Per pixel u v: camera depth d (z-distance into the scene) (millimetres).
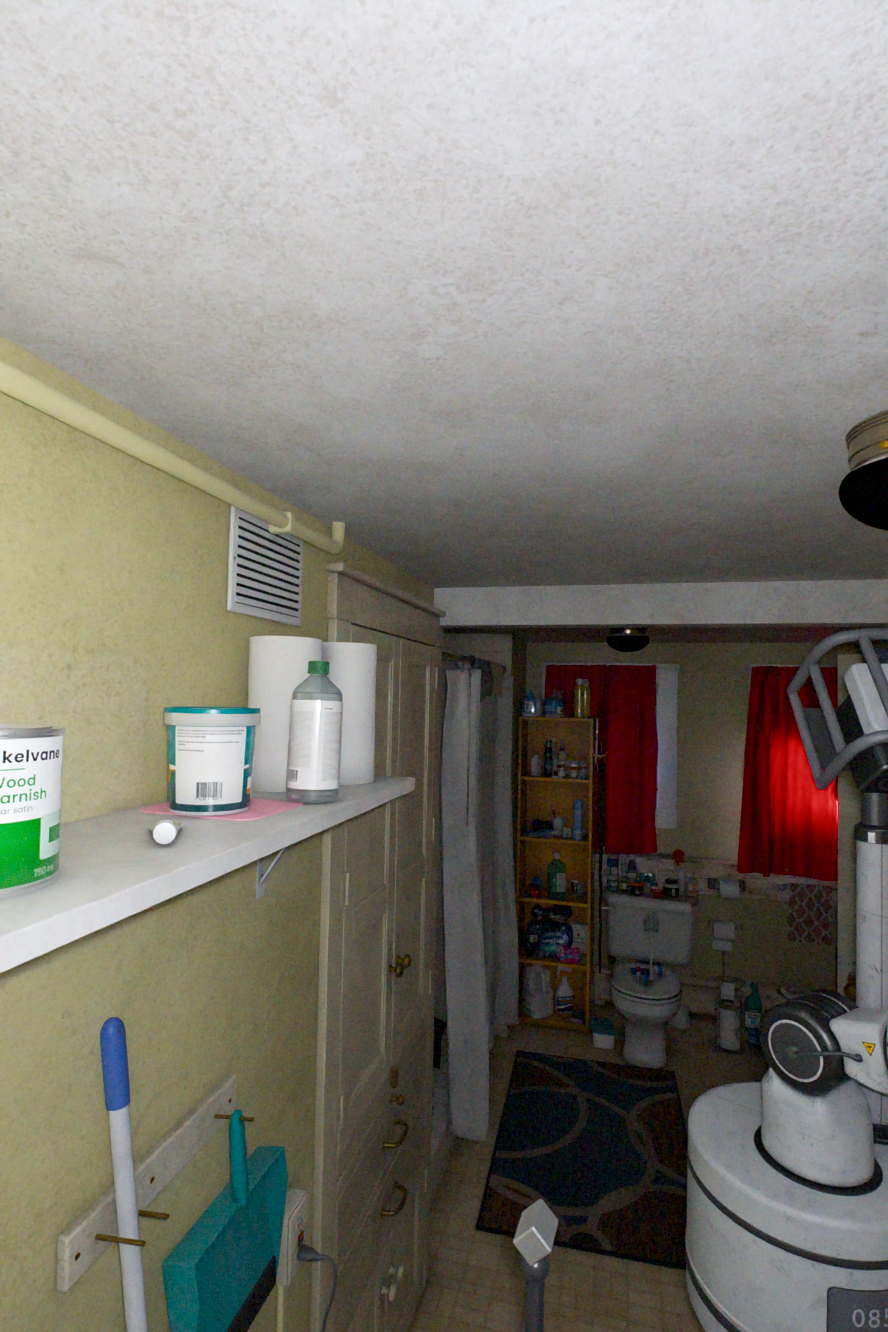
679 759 4083
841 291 559
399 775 1806
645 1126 2898
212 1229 921
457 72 369
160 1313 900
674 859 3980
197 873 586
